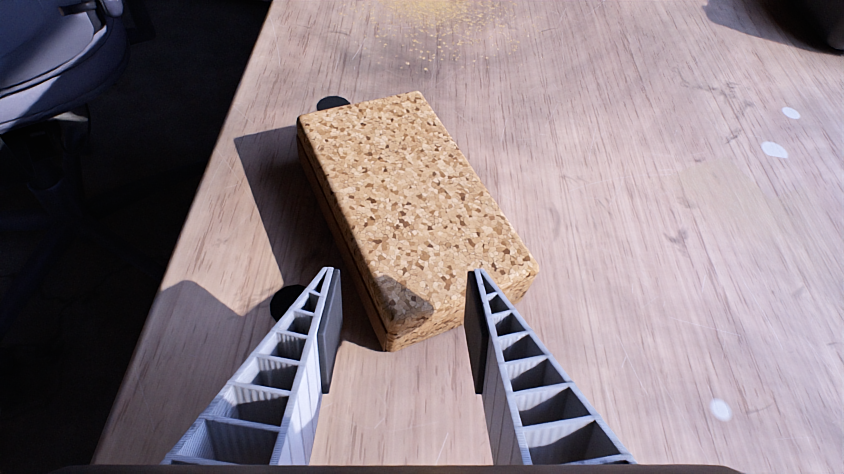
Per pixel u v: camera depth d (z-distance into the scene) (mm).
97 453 156
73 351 1032
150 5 1781
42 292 1100
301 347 120
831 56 358
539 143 265
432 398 178
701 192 257
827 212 260
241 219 215
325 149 205
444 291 171
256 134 246
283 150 241
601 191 250
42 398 971
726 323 211
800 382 199
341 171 199
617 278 219
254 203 220
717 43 350
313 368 119
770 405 191
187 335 182
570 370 191
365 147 208
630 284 218
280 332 120
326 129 212
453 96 281
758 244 241
